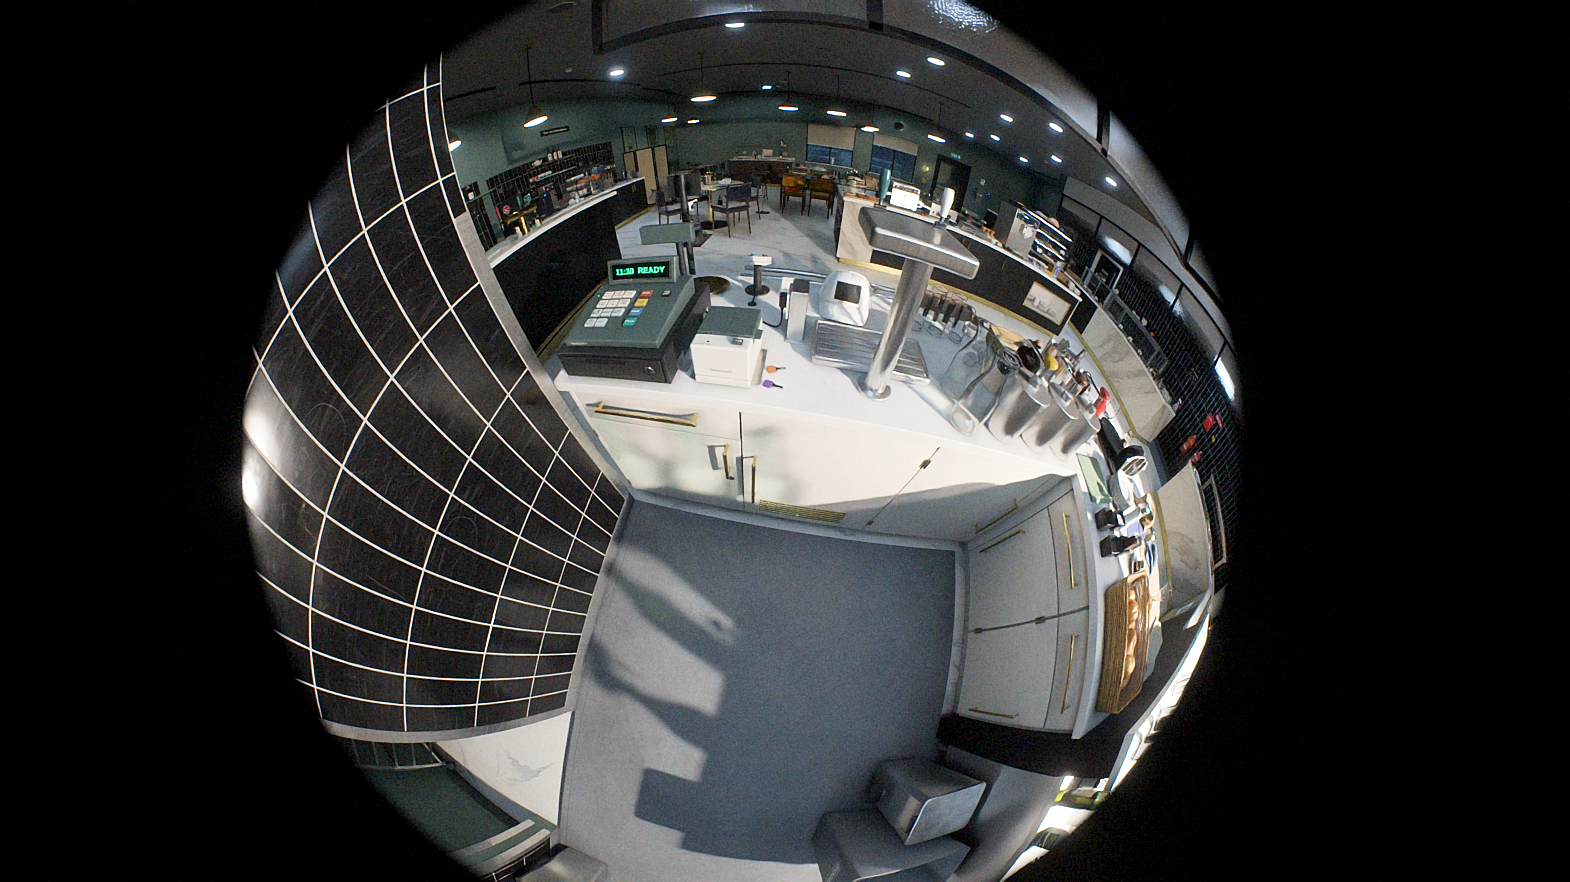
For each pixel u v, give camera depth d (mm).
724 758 876
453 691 362
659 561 1406
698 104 4558
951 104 1680
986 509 972
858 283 859
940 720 865
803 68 1955
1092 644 310
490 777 525
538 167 2507
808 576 1356
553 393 837
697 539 1467
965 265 393
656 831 568
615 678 1079
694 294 864
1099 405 618
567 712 942
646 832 554
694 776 811
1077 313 2854
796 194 4168
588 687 1037
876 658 1114
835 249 3451
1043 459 635
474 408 541
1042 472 693
